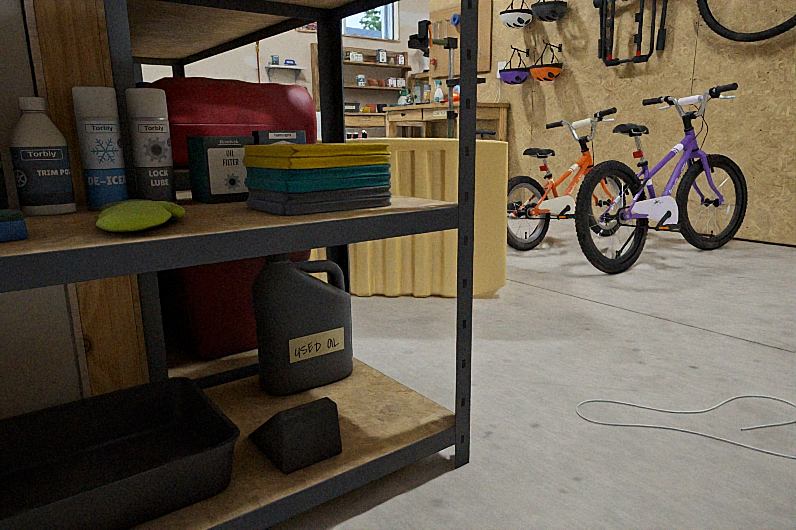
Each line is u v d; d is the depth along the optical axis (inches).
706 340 67.99
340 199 35.73
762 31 117.77
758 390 54.69
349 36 253.02
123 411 39.75
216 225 30.57
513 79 165.02
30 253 23.56
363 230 33.43
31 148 33.96
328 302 46.99
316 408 36.44
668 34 136.07
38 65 37.76
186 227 29.99
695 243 117.89
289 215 33.99
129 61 41.61
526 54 170.01
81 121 35.97
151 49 77.55
